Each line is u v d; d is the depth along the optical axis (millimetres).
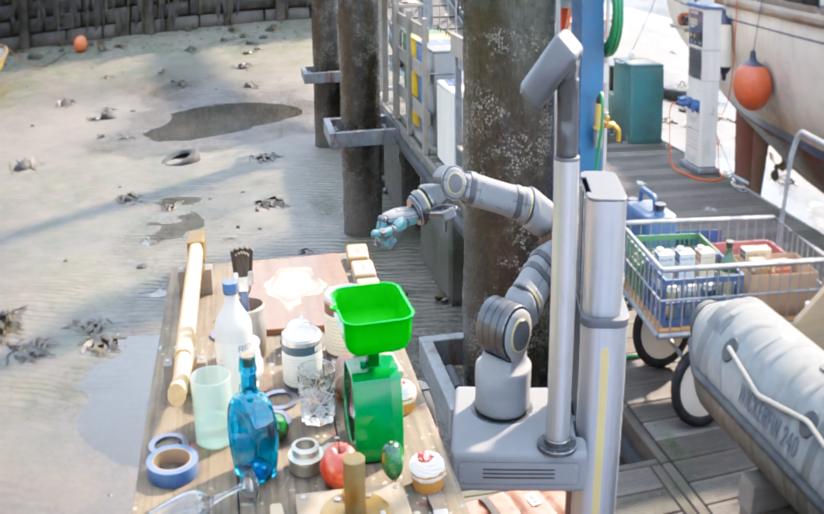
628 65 7974
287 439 1793
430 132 7936
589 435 1955
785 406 2395
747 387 2582
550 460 1899
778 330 2647
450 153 7215
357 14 8734
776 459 2369
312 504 1553
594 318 1895
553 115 3910
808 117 6446
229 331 1814
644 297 3679
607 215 1846
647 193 4264
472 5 3776
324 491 1590
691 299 3425
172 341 2213
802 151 6882
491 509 2950
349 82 8921
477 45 3793
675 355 4051
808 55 6193
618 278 1880
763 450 2440
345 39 8836
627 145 8048
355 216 9233
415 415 1878
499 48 3734
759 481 2637
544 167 3901
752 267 3417
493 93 3792
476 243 4002
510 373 2002
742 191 6682
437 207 2008
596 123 4065
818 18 5990
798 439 2295
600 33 4027
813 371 2399
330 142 8826
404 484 1646
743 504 2678
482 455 1910
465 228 4073
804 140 6703
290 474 1677
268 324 2266
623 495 3173
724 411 2711
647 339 4025
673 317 3502
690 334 3453
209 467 1694
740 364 2630
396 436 1713
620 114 8264
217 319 1833
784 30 6494
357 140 8874
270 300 2408
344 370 1779
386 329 1636
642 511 3072
